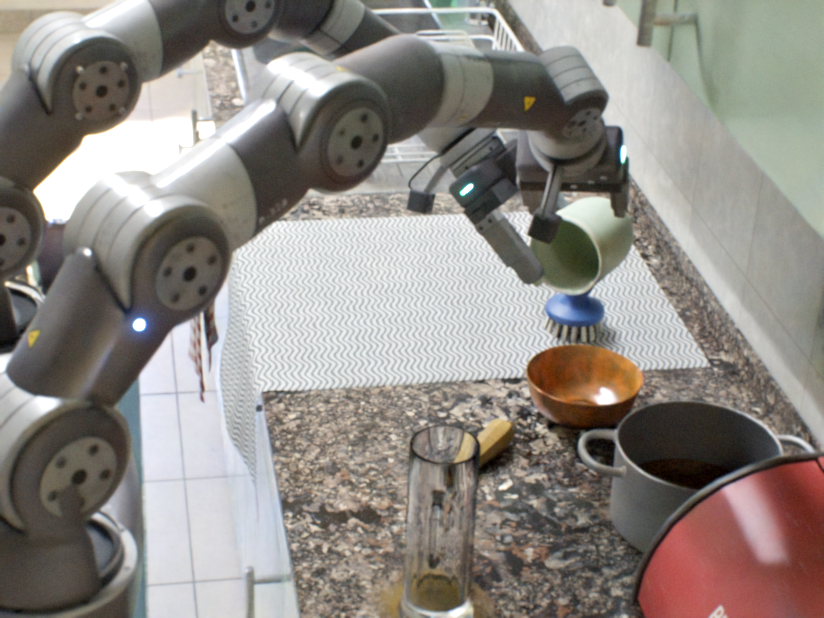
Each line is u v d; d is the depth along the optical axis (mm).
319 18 1523
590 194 2430
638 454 1749
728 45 1137
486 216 1654
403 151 2555
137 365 1106
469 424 1860
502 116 1289
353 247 2242
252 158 1129
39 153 1401
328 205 2361
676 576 1505
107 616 1189
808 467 1517
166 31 1432
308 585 1593
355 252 2229
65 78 1384
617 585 1612
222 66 2844
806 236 1770
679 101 2152
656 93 2243
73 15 1438
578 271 1678
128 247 1072
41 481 1075
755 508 1485
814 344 1764
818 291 1746
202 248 1098
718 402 1923
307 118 1139
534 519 1704
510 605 1578
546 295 2141
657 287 2173
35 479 1075
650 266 2228
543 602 1584
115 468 1116
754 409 1912
